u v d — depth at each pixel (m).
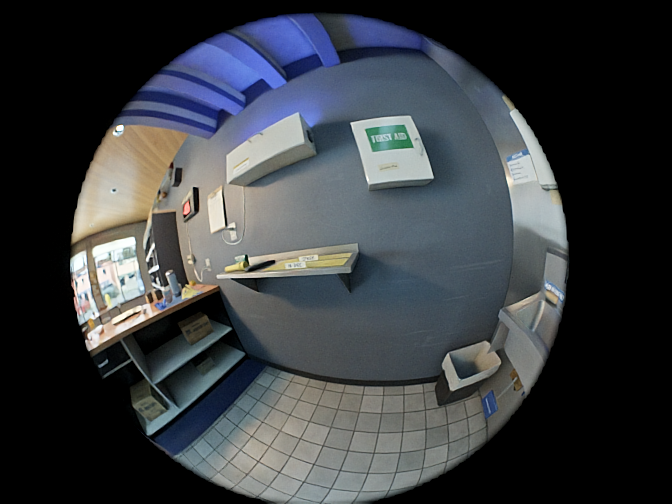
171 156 1.128
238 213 0.841
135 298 1.955
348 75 0.384
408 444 0.252
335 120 0.517
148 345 0.585
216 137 0.792
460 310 0.510
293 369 1.039
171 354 0.660
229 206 0.861
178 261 1.330
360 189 0.579
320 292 0.760
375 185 0.486
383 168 0.436
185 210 1.044
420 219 0.518
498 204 0.321
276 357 1.071
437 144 0.388
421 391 0.604
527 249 0.201
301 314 0.840
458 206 0.432
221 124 0.747
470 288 0.473
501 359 0.252
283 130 0.483
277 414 0.642
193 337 0.882
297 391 0.871
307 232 0.709
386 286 0.635
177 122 0.415
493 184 0.307
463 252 0.465
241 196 0.805
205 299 1.264
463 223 0.439
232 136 0.734
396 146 0.392
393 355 0.697
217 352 1.197
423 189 0.481
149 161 0.851
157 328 0.749
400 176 0.422
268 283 0.872
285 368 1.077
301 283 0.787
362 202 0.590
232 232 0.886
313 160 0.612
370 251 0.628
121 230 1.557
